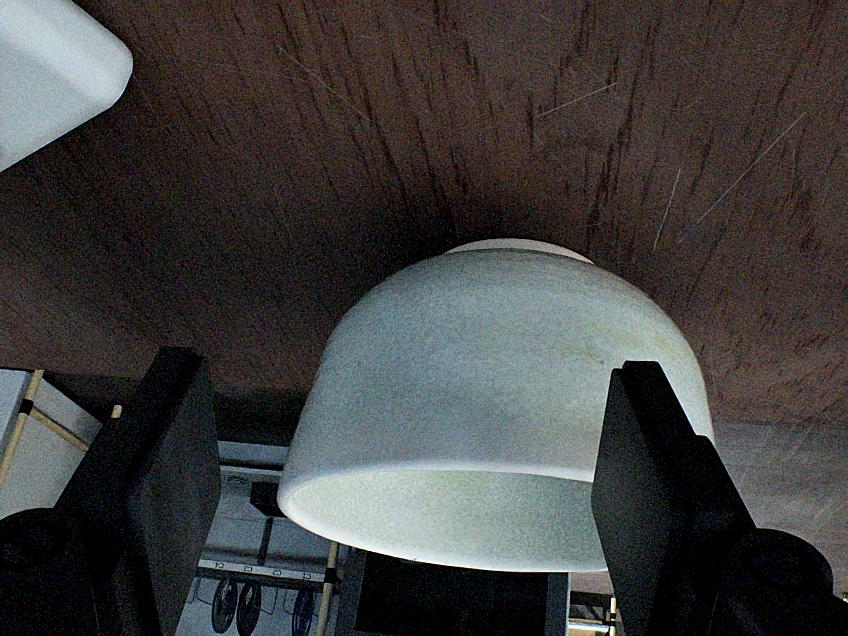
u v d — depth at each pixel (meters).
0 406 2.449
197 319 0.306
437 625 2.550
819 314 0.244
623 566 0.121
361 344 0.199
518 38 0.164
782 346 0.265
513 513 0.274
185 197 0.232
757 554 0.094
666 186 0.200
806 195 0.196
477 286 0.192
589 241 0.226
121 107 0.199
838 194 0.194
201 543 0.129
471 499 0.276
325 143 0.203
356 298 0.274
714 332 0.263
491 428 0.170
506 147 0.195
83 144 0.215
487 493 0.277
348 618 2.091
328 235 0.241
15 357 0.370
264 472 2.540
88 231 0.257
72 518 0.095
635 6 0.153
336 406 0.192
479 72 0.174
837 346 0.261
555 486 0.272
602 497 0.136
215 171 0.219
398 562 2.555
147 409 0.112
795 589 0.091
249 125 0.200
